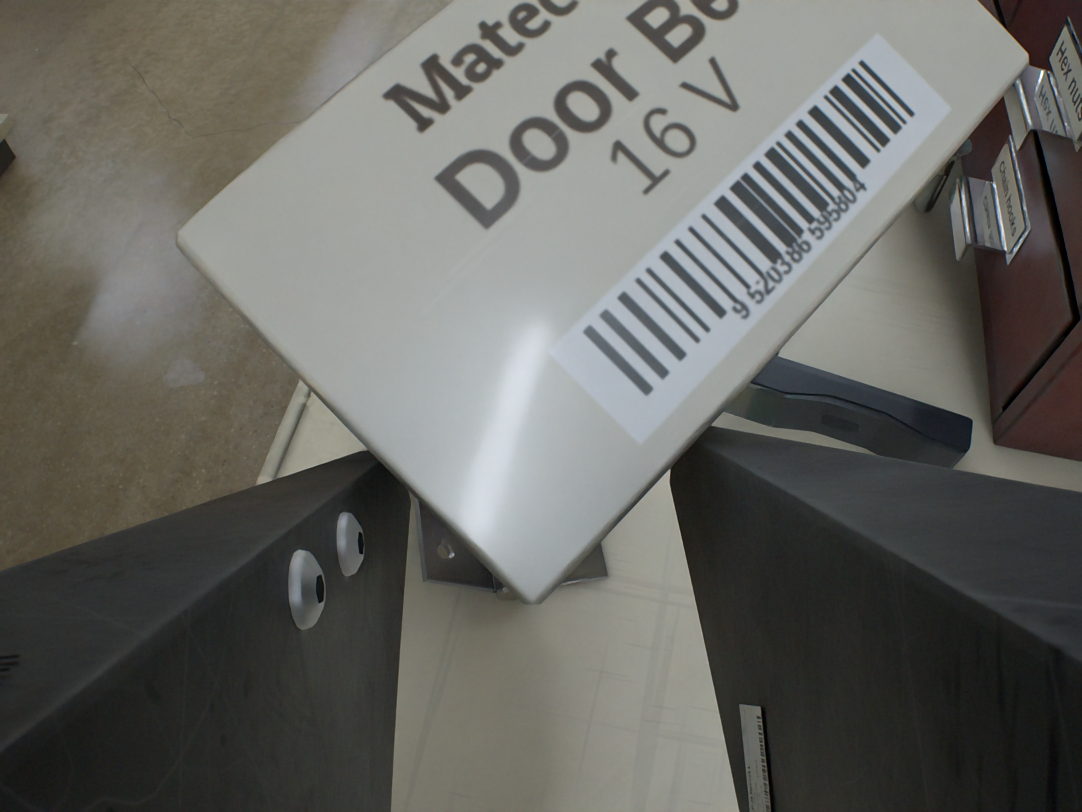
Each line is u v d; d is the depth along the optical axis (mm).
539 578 80
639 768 287
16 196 1652
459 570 305
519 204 85
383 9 1978
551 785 284
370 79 84
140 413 1352
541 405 82
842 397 340
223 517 64
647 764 288
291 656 55
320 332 80
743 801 77
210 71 1860
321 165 83
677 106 89
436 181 84
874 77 93
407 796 282
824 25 93
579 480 82
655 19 90
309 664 59
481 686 304
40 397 1370
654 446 83
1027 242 343
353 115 84
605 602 321
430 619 317
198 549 52
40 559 50
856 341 387
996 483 55
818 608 53
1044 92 319
